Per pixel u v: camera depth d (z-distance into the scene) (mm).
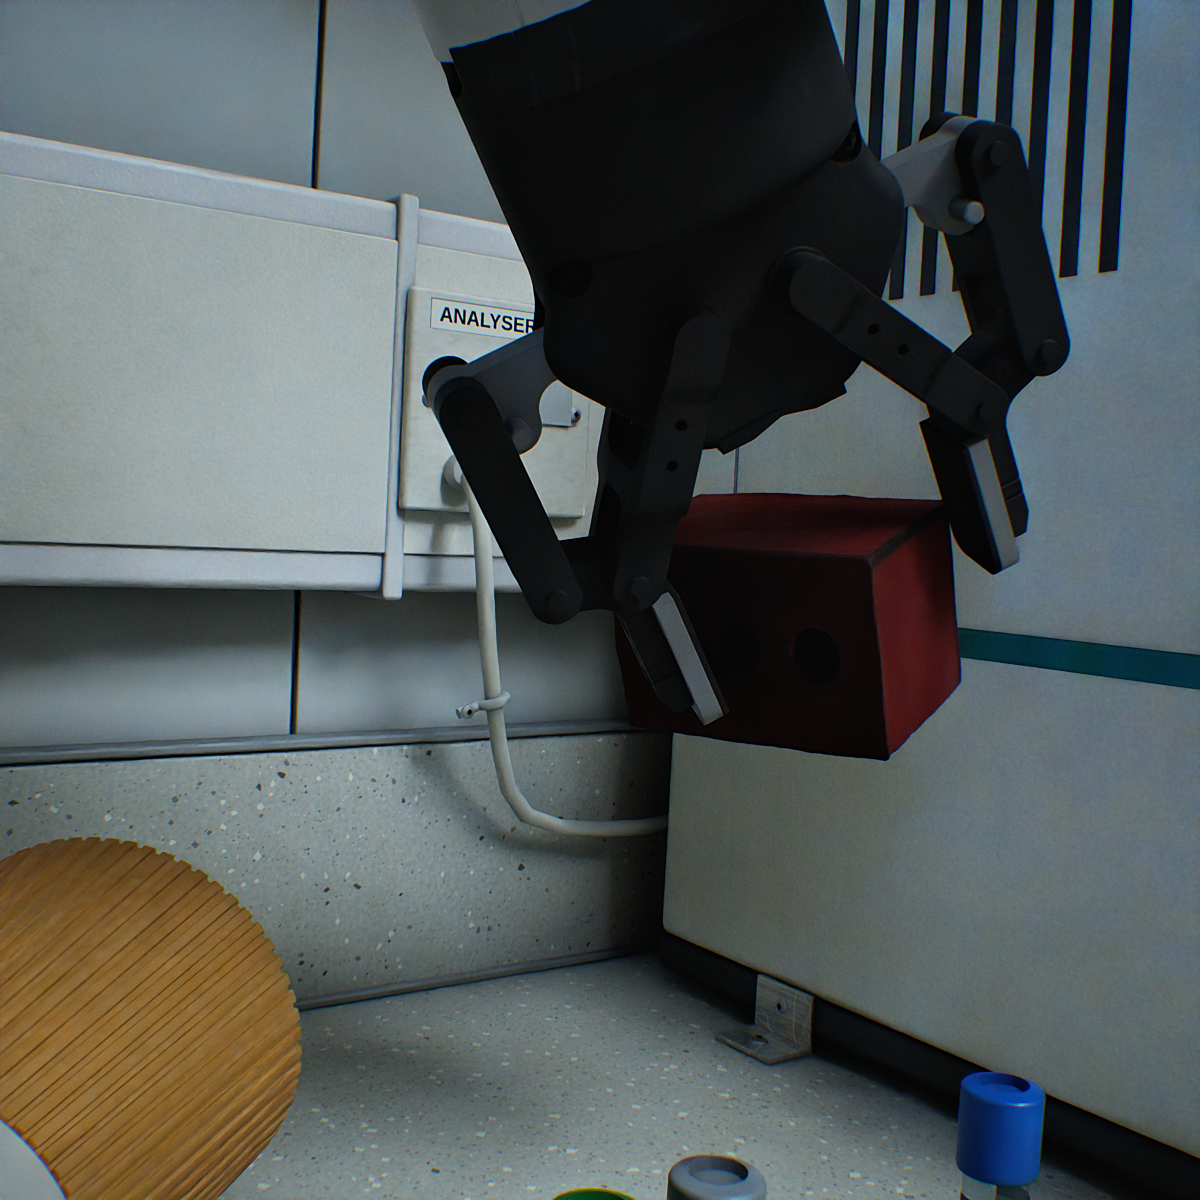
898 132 474
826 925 500
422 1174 397
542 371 294
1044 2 425
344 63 520
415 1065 477
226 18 493
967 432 324
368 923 540
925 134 309
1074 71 416
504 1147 417
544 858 586
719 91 246
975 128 292
